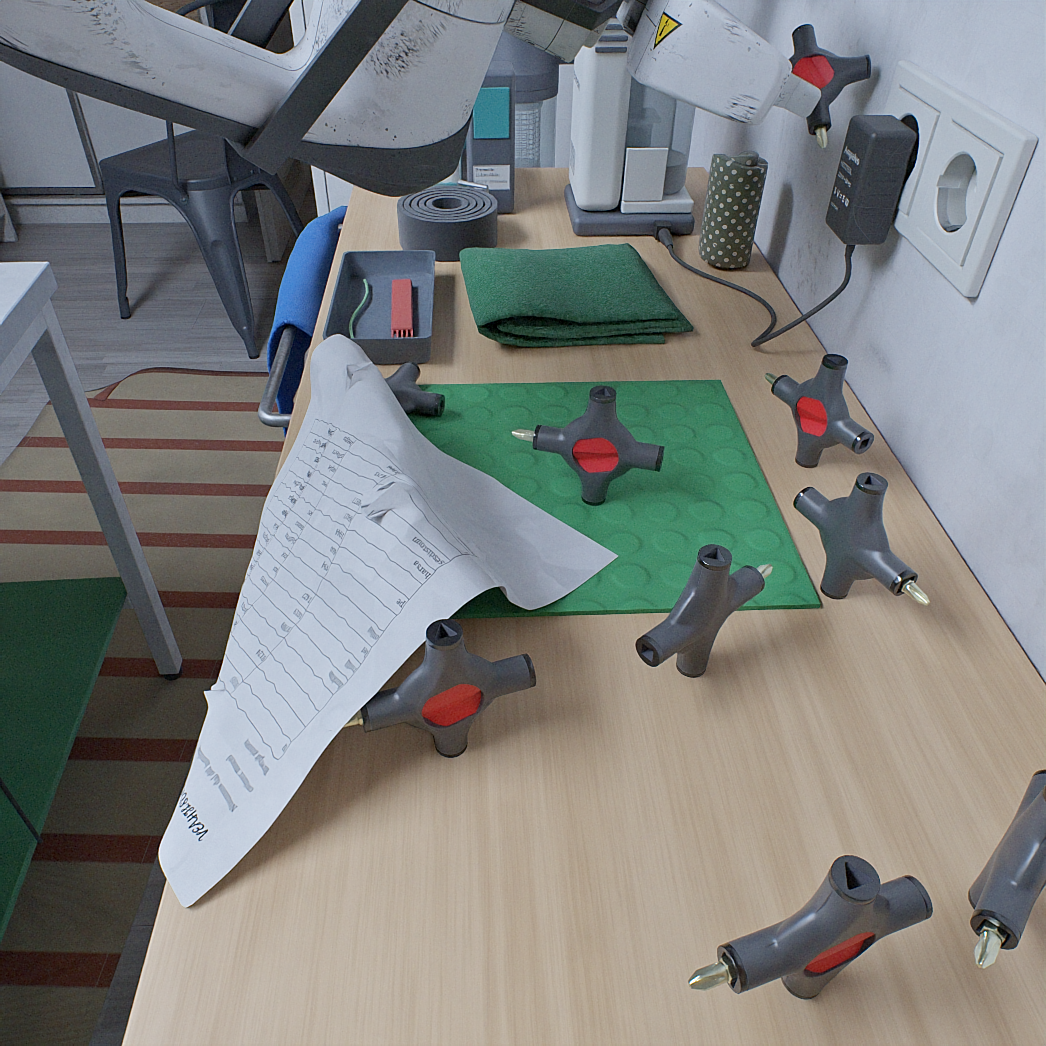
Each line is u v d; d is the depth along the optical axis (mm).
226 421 2110
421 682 325
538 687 387
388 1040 277
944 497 483
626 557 449
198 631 1582
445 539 363
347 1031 279
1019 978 294
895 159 488
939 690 388
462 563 355
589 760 358
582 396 569
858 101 577
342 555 380
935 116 467
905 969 296
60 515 1830
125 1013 1090
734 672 395
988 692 388
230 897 312
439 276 716
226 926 304
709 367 606
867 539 398
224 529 1802
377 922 306
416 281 704
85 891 1207
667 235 753
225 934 302
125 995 1107
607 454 458
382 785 348
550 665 397
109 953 1143
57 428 2079
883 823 338
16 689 1196
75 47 353
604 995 288
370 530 372
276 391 649
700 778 352
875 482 393
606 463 462
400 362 602
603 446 454
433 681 323
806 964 260
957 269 451
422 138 459
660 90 469
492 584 353
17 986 1110
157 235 2995
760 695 385
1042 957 299
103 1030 1075
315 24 437
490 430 538
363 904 311
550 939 302
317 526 406
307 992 288
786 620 420
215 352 2376
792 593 430
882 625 419
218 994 287
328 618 371
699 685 389
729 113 469
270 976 291
